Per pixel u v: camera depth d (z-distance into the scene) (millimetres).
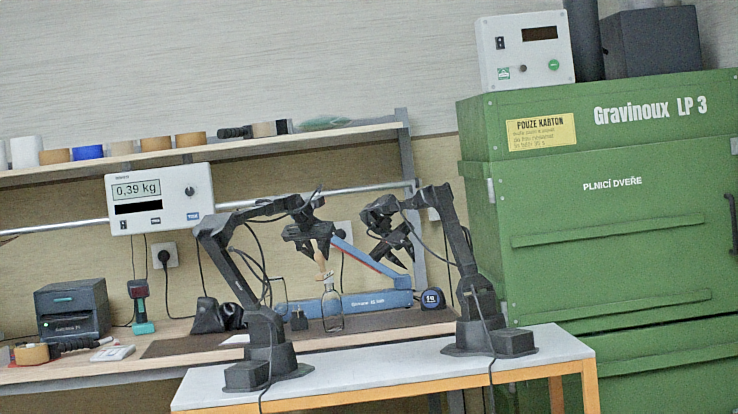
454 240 3045
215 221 2847
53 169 3683
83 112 4015
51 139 4013
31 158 3796
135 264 4049
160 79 4025
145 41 4016
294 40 4044
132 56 4016
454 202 4099
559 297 3439
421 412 4127
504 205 3418
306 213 3131
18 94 4000
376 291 3668
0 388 3256
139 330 3723
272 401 2765
